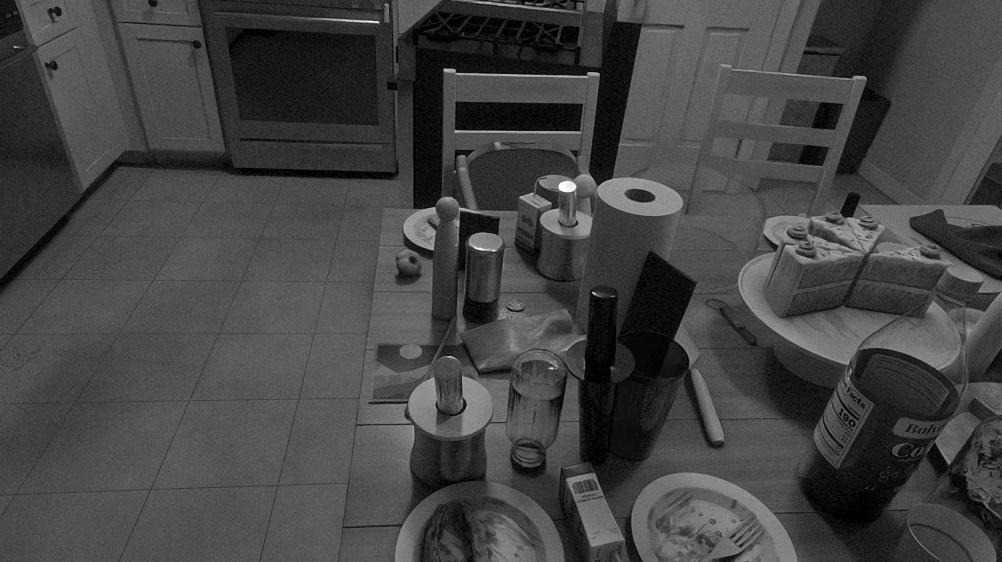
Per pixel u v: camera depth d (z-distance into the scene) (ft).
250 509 5.117
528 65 5.884
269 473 5.412
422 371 3.003
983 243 4.141
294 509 5.143
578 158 5.494
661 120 9.951
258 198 9.413
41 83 7.498
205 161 10.175
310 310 7.293
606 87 5.891
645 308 3.040
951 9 9.855
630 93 9.659
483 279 3.186
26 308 6.978
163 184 9.559
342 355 6.700
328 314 7.256
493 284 3.223
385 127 9.653
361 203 9.515
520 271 3.795
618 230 2.954
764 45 9.393
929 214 4.336
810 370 3.166
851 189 11.209
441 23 6.188
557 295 3.616
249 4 8.537
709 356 3.262
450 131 5.394
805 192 10.972
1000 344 3.058
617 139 6.147
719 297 3.716
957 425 2.959
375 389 2.883
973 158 9.615
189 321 6.984
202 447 5.590
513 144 5.374
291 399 6.131
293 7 8.602
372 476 2.501
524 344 3.133
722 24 9.167
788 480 2.635
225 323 6.998
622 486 2.547
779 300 3.007
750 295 3.147
